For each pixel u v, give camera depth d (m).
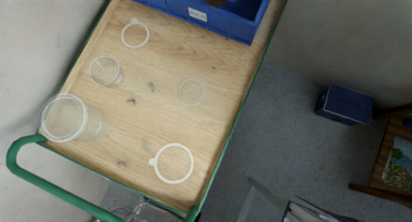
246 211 1.244
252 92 1.583
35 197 0.859
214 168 0.639
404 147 1.296
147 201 1.372
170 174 0.642
